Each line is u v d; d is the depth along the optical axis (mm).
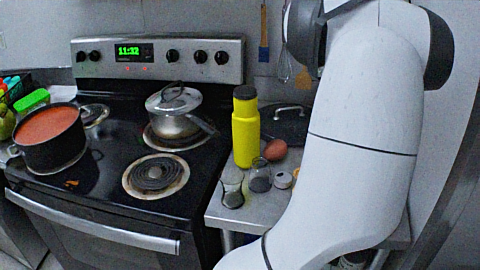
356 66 253
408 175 257
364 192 250
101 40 1208
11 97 1298
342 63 264
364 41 252
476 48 437
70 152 952
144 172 917
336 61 271
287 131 1036
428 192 674
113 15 1213
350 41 262
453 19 538
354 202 253
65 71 1418
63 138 910
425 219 661
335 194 260
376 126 243
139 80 1256
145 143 1056
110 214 869
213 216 794
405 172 252
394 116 241
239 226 785
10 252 1539
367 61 248
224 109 1200
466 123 496
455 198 529
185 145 1114
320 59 351
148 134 1112
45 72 1455
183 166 951
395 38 247
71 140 943
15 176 936
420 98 251
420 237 665
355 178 252
